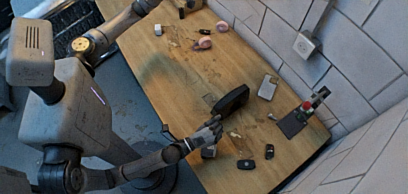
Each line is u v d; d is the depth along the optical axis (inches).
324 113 35.00
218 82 40.41
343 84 28.17
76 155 19.57
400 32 16.85
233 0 41.48
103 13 51.17
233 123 36.45
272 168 32.67
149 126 73.61
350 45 23.90
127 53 43.93
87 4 63.38
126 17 30.50
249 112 37.47
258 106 38.06
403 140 11.99
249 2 37.59
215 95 39.05
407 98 18.59
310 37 28.46
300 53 30.71
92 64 27.35
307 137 35.17
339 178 17.05
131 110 76.49
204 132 28.67
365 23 20.53
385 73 20.90
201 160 33.35
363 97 25.84
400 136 13.00
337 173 18.77
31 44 13.04
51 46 14.46
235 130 35.84
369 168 13.59
